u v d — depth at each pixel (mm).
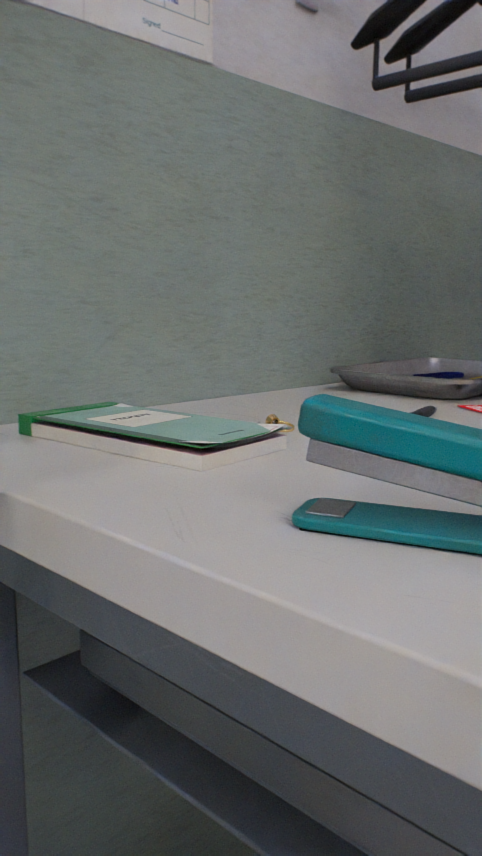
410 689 189
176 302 619
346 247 782
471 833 205
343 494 339
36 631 562
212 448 397
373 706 198
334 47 724
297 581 234
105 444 426
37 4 492
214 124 623
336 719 236
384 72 790
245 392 697
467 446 258
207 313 647
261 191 676
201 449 394
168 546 265
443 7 672
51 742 586
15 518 335
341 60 734
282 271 712
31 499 325
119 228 567
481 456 257
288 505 320
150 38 562
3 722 481
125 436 419
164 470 382
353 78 752
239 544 268
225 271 656
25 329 520
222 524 292
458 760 181
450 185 923
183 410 589
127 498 328
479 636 197
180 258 616
